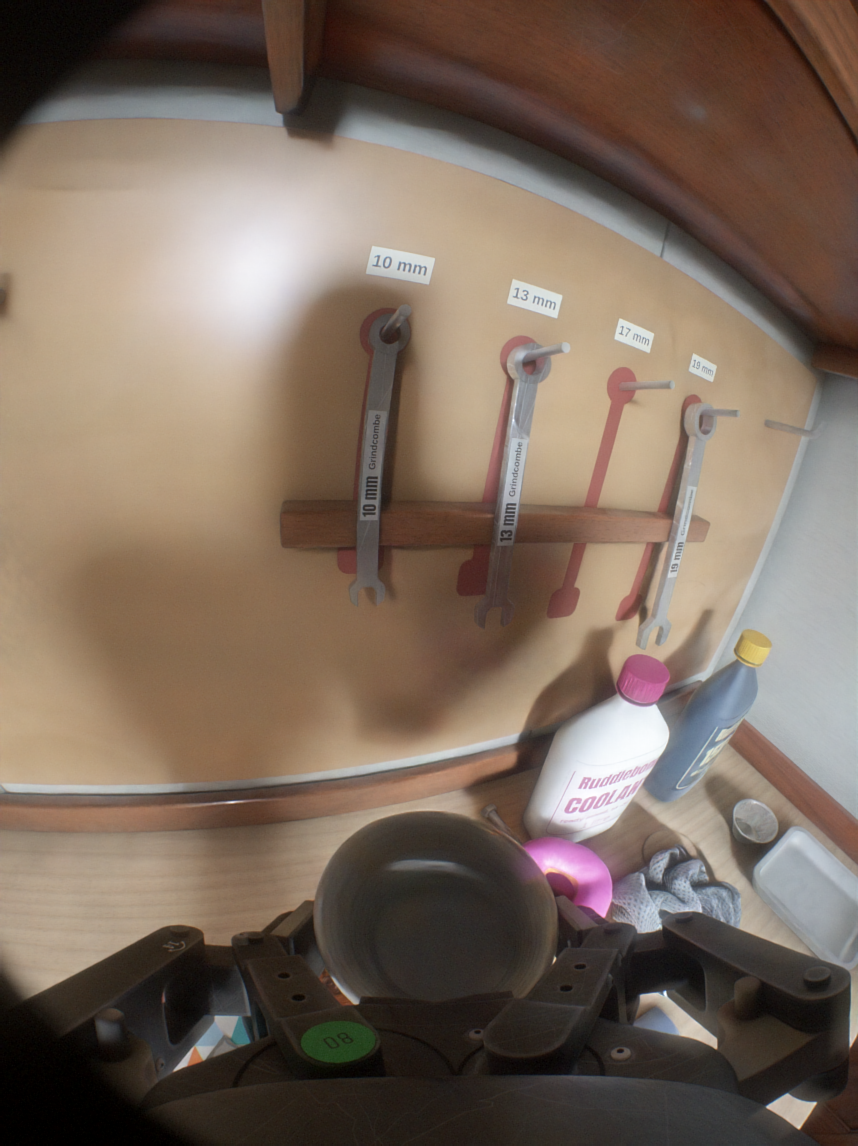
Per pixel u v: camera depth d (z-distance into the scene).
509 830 0.372
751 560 0.519
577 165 0.194
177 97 0.065
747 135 0.114
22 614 0.115
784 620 0.551
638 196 0.216
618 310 0.252
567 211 0.198
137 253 0.095
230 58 0.063
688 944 0.062
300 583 0.229
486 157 0.168
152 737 0.200
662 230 0.248
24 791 0.136
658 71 0.089
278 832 0.292
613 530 0.317
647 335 0.274
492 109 0.137
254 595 0.214
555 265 0.216
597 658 0.427
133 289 0.103
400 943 0.124
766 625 0.579
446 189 0.161
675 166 0.164
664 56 0.079
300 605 0.235
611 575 0.375
